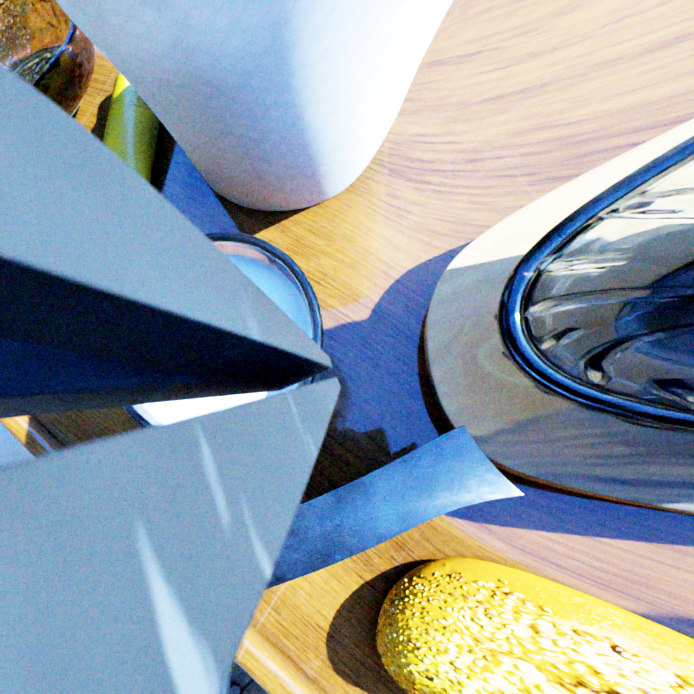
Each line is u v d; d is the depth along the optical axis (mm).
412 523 147
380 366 240
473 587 189
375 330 242
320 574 253
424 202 227
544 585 188
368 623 234
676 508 172
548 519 200
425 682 194
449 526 215
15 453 551
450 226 221
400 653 200
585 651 176
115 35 159
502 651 181
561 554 199
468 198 219
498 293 188
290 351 55
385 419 238
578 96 212
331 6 148
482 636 183
